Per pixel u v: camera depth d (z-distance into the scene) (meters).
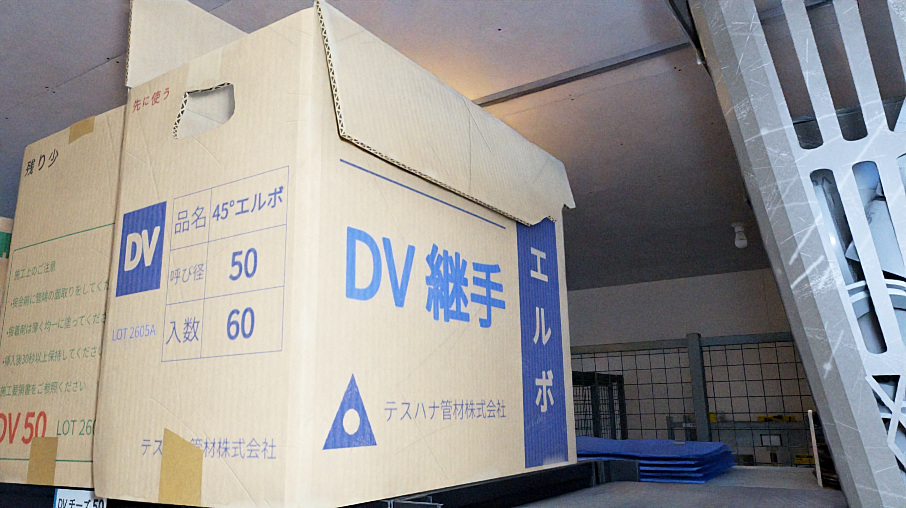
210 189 0.559
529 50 1.784
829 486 0.890
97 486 0.581
